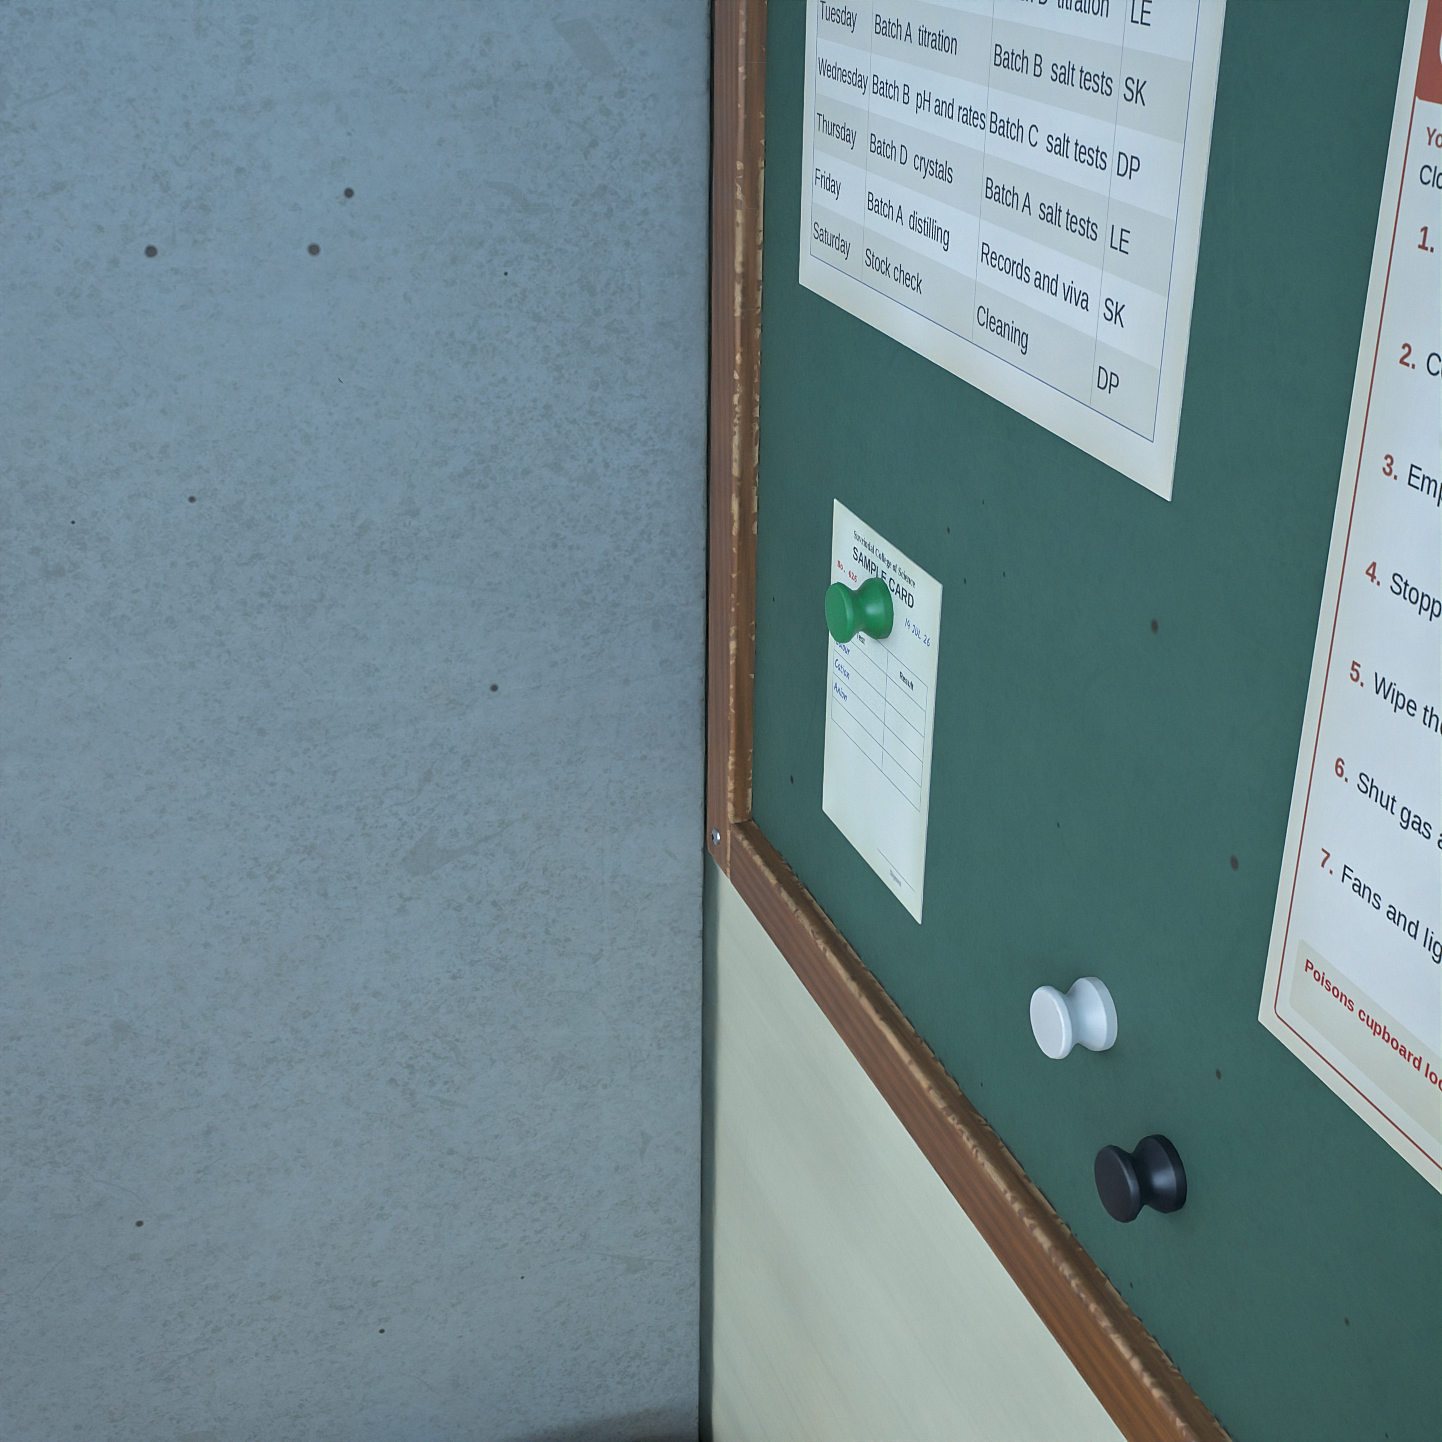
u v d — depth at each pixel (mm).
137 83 824
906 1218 895
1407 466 474
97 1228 1046
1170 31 544
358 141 864
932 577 744
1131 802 624
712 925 1123
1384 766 498
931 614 748
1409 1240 515
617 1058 1117
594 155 902
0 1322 1049
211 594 925
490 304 914
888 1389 948
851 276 777
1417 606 477
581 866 1056
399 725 986
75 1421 1092
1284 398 518
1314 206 495
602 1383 1215
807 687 888
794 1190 1045
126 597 912
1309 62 489
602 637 1004
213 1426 1127
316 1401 1145
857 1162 947
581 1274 1173
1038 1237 706
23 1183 1020
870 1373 970
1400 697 488
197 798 965
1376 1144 523
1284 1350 580
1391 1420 533
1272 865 553
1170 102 549
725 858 999
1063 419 631
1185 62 539
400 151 872
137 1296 1072
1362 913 515
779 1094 1048
